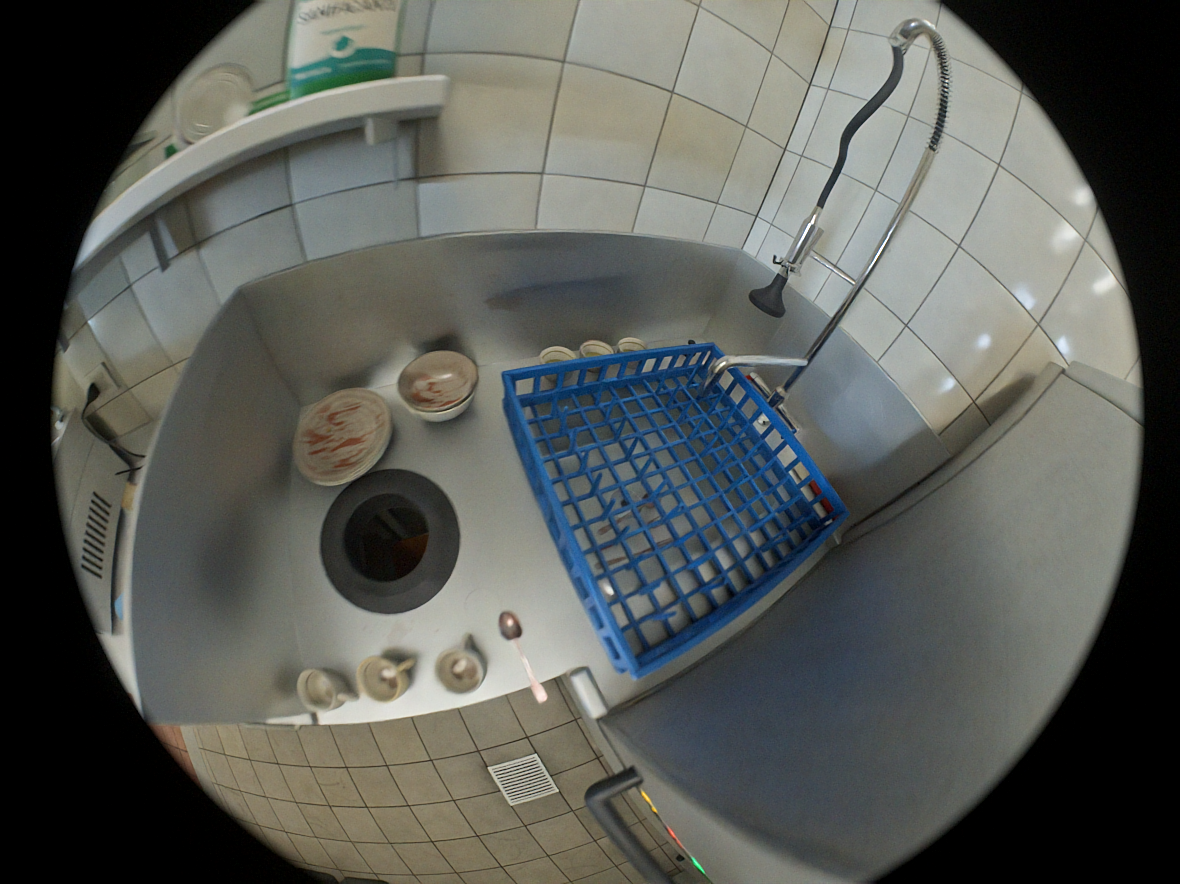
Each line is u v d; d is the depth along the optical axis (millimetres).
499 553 432
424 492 455
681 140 431
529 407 642
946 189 230
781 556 491
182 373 156
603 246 556
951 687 51
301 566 323
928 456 396
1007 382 236
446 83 114
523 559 434
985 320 255
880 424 490
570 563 417
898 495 463
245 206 199
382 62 99
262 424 337
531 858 364
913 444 425
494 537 446
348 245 355
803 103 384
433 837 343
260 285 289
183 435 152
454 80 236
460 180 369
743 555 500
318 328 407
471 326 574
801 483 572
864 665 132
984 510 151
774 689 186
